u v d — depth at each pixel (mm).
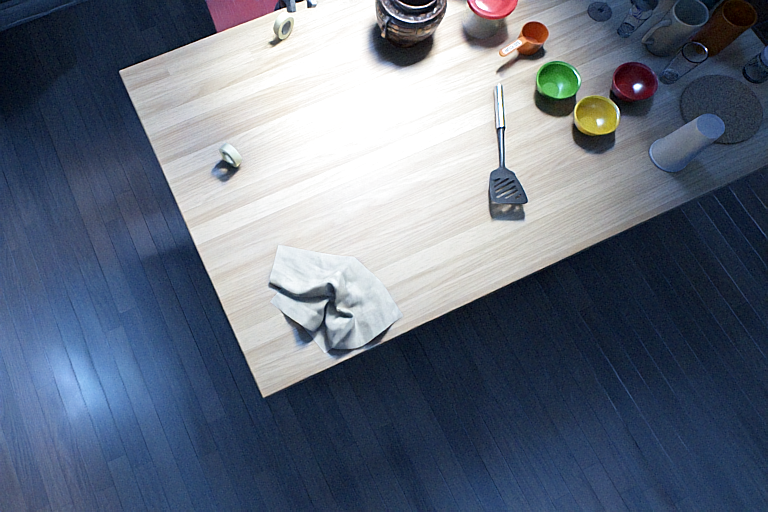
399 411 1755
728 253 1890
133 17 2173
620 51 1103
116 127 2040
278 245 996
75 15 2177
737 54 1099
